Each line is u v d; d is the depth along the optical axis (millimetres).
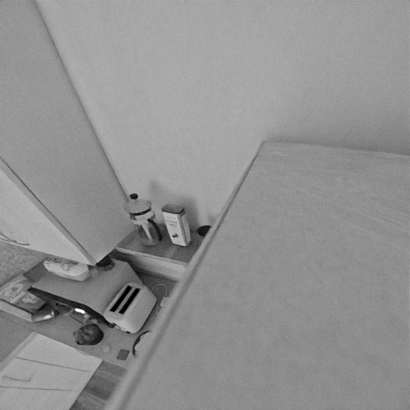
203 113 429
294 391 56
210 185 580
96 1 320
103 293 861
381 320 75
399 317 76
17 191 403
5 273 1115
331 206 155
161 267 1115
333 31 281
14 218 523
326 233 123
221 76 367
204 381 57
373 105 337
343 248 111
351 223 134
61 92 429
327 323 73
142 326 950
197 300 81
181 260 625
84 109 493
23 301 980
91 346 876
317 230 126
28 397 957
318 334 70
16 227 572
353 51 292
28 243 658
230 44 326
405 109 327
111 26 345
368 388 56
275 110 387
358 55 294
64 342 884
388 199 171
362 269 97
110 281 891
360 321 74
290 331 71
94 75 422
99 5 324
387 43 274
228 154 489
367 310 78
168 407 52
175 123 463
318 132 396
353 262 102
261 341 67
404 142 365
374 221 138
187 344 66
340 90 335
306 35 293
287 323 73
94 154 554
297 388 56
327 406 53
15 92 349
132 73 401
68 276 844
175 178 595
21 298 1042
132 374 58
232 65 349
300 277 92
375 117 349
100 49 379
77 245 564
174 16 315
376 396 55
